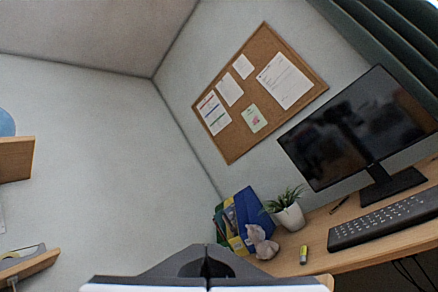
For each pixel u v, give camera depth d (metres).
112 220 0.881
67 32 1.104
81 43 1.207
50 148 0.885
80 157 0.957
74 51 1.224
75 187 0.859
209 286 0.062
